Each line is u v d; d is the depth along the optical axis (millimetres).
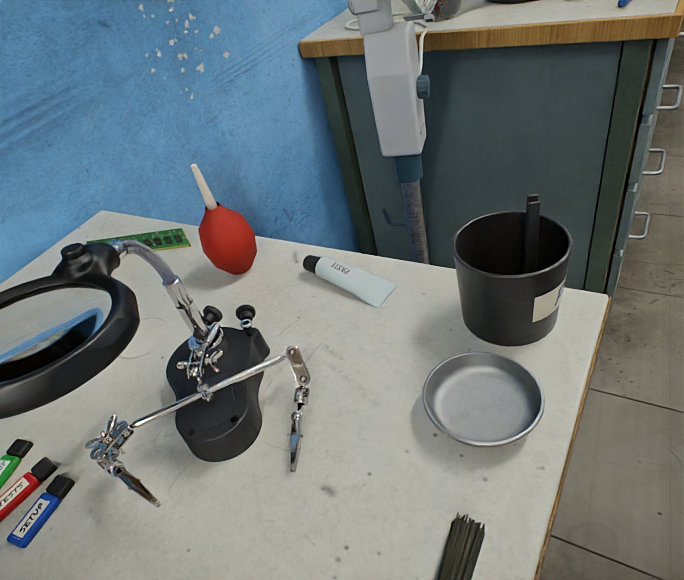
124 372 491
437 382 387
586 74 919
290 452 368
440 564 304
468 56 998
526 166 1100
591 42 880
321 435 389
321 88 1219
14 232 688
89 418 456
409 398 397
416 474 349
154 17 801
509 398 369
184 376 427
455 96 1068
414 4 573
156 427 431
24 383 214
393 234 1441
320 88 1216
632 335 1351
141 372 486
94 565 351
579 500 1071
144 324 541
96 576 345
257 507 357
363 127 1237
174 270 606
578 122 983
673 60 2501
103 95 756
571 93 953
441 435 367
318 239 1346
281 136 1128
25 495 403
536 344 409
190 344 432
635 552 979
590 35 829
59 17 681
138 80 800
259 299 530
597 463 1120
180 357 446
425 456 358
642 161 982
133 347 516
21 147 674
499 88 1012
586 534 1020
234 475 380
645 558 968
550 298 376
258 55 1015
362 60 1115
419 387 403
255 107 1038
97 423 449
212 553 339
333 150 1320
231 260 539
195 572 332
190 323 413
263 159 1092
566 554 1002
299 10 1093
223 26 924
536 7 924
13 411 214
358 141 1274
